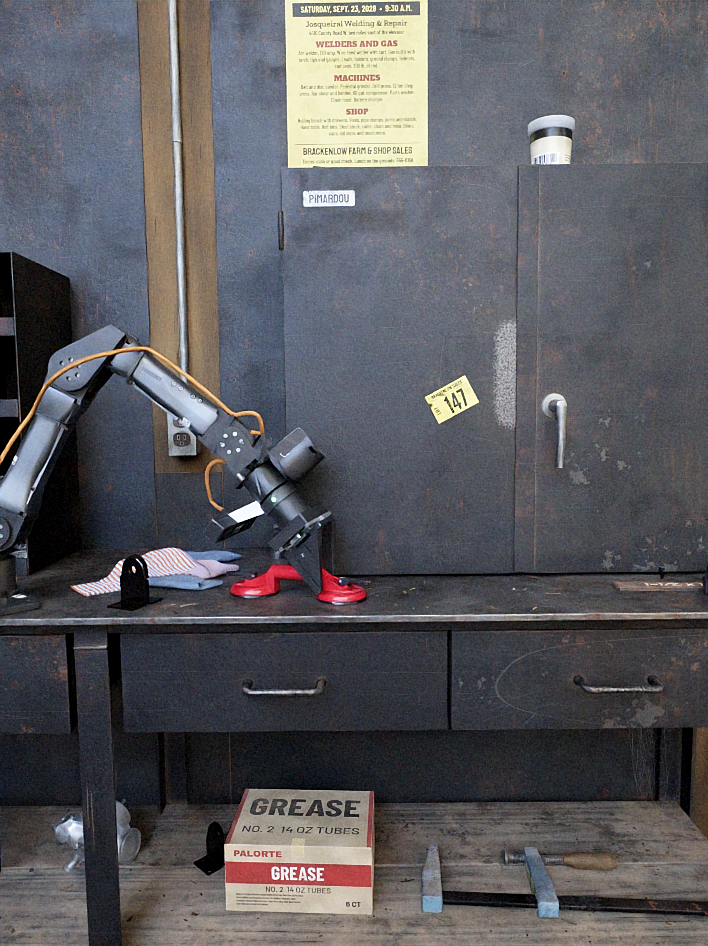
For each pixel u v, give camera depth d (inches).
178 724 41.18
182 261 55.19
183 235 55.15
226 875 45.89
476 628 40.47
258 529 57.73
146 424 56.97
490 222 44.64
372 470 46.15
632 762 59.42
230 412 40.46
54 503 52.66
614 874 49.29
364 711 41.04
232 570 48.64
